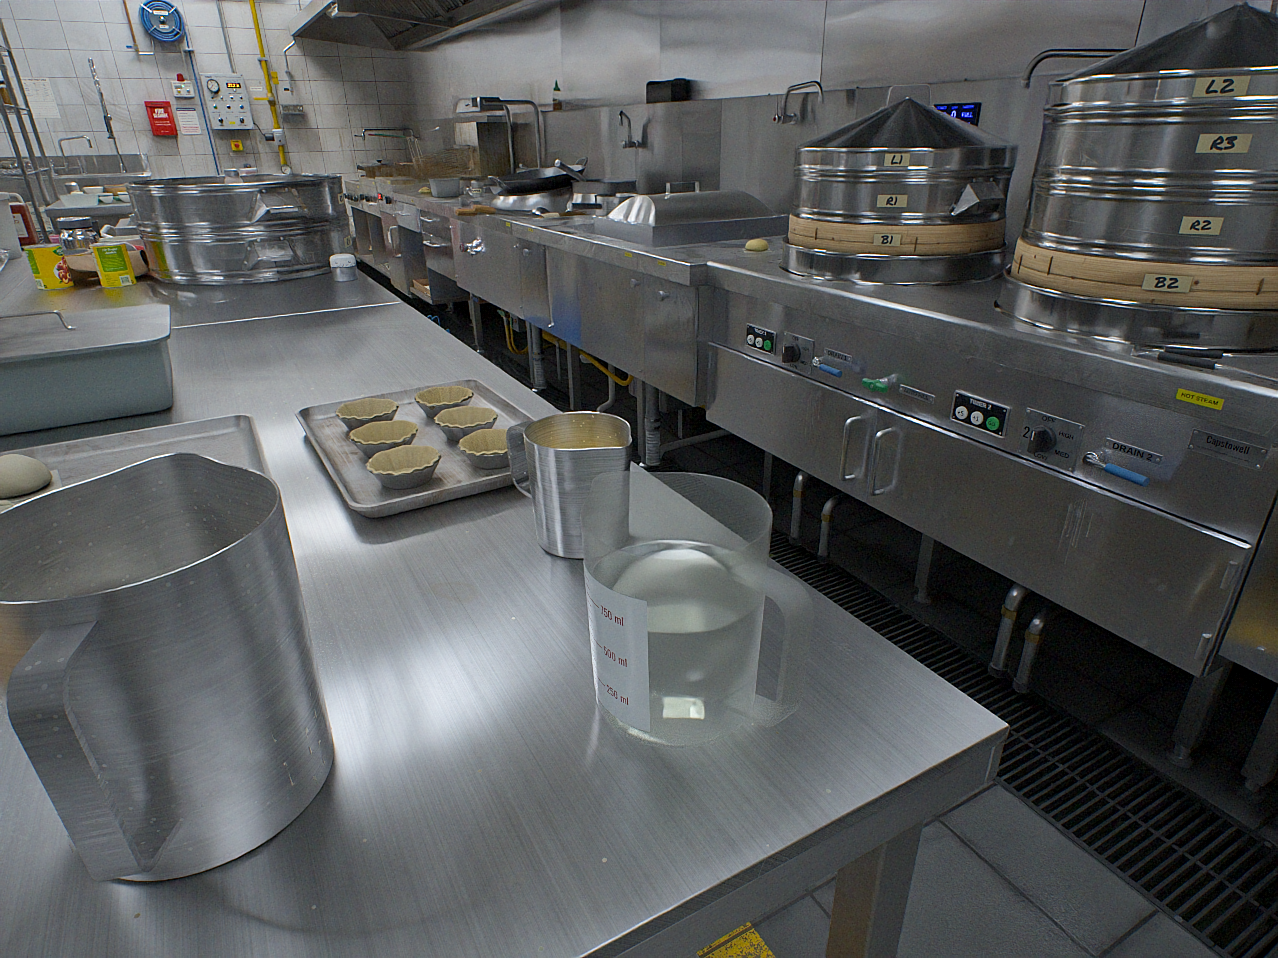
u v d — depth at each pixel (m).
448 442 0.905
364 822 0.411
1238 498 1.116
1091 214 1.278
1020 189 2.099
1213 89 1.109
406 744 0.463
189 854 0.376
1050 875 1.268
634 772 0.440
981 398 1.457
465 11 5.369
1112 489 1.278
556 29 4.491
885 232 1.738
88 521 0.415
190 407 1.049
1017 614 1.600
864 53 2.596
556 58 4.573
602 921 0.358
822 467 1.891
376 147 7.500
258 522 0.435
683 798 0.422
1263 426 1.049
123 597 0.313
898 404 1.650
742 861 0.386
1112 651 1.801
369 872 0.383
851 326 1.721
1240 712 1.609
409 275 5.115
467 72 5.921
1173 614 1.218
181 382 1.157
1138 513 1.232
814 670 0.520
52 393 0.961
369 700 0.500
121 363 0.984
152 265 1.945
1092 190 1.266
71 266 1.920
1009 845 1.322
